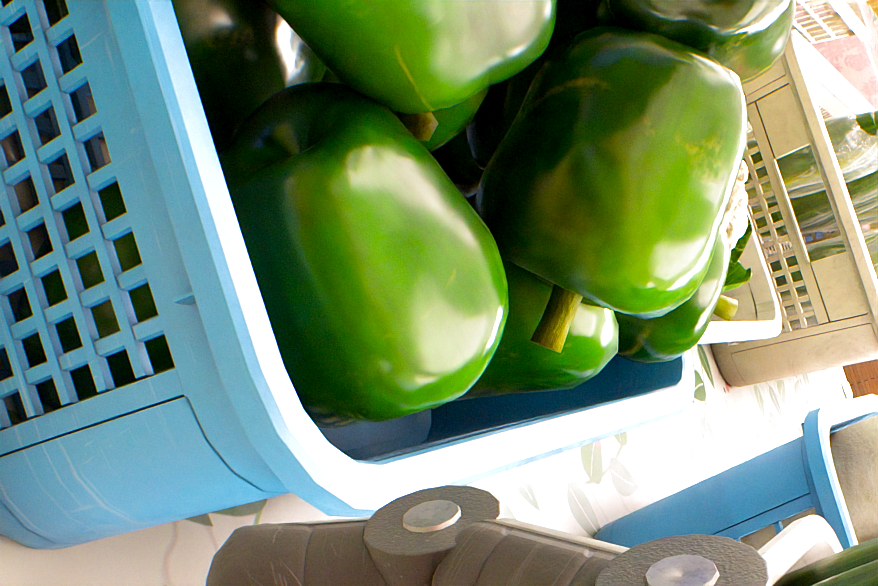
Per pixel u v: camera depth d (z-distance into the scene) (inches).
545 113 13.70
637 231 13.66
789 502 26.93
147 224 11.34
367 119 11.96
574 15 15.39
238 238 10.99
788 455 27.16
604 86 13.58
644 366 22.60
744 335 35.19
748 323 35.95
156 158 10.67
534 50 12.53
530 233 13.73
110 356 13.24
